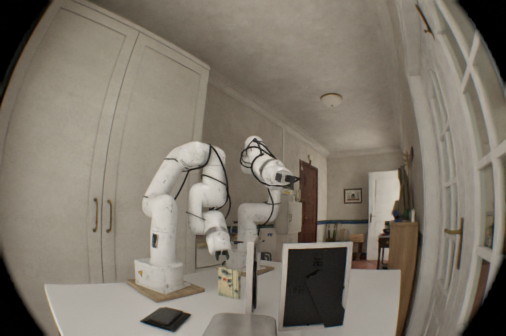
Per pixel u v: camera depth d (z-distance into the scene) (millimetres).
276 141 3774
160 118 1349
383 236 2742
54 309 296
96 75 978
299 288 436
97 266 924
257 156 771
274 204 993
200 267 1524
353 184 5477
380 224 4720
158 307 486
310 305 430
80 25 838
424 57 954
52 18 669
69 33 792
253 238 535
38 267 652
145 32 1215
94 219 956
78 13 800
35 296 590
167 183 787
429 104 1154
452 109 674
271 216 998
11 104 574
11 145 597
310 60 2208
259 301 603
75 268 824
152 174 1287
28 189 673
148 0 1345
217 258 686
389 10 1188
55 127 802
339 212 5566
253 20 1680
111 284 566
